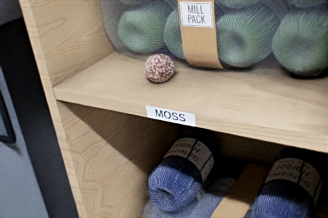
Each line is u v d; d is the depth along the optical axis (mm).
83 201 665
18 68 1100
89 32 620
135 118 752
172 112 476
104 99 529
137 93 523
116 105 522
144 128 781
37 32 539
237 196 723
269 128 416
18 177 694
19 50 1063
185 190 670
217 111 456
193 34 521
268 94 476
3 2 586
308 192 610
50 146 1185
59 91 570
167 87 527
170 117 481
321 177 654
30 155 1266
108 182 713
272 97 468
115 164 722
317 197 635
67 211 1298
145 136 788
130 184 770
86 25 612
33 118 1168
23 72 1096
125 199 763
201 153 730
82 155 647
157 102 494
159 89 525
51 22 556
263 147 818
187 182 677
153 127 807
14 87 1150
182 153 715
